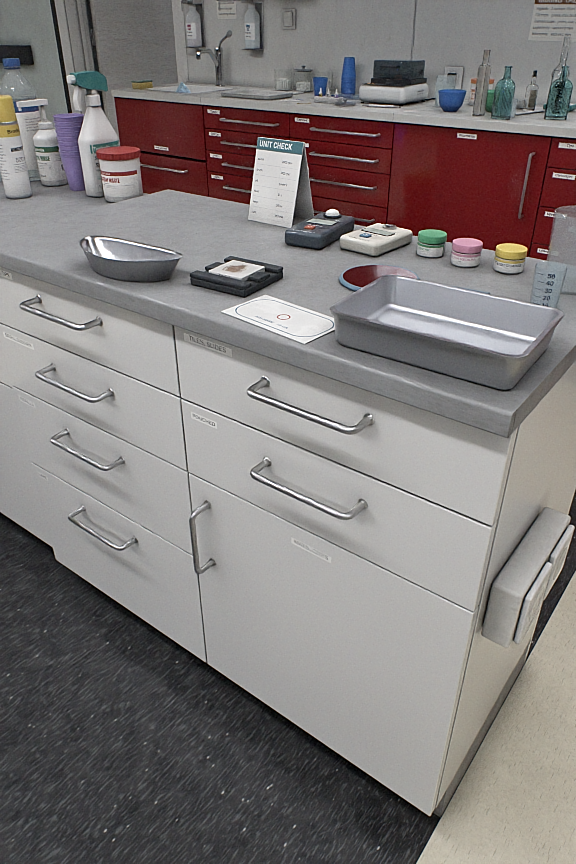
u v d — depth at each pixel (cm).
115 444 118.7
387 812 118.5
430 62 285.1
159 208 135.7
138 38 438.5
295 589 103.7
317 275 100.3
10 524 186.2
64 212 141.0
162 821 117.4
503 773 124.5
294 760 126.9
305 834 115.4
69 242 115.6
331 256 108.2
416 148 250.6
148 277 97.3
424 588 86.3
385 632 94.7
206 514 110.2
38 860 112.0
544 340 73.2
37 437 136.9
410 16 282.1
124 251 104.5
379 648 97.1
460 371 70.6
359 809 119.0
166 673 143.8
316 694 113.2
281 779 123.7
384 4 286.5
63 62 423.4
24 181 150.5
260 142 122.4
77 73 139.3
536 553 88.8
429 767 102.1
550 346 78.5
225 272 95.6
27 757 127.6
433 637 88.9
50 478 141.6
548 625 154.6
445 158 245.5
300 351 79.1
